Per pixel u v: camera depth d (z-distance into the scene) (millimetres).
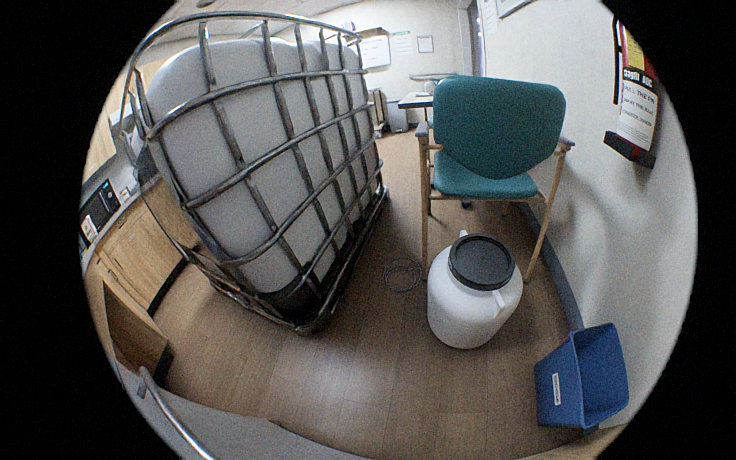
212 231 439
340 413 541
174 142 267
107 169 533
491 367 602
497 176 623
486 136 525
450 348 699
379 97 3137
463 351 678
